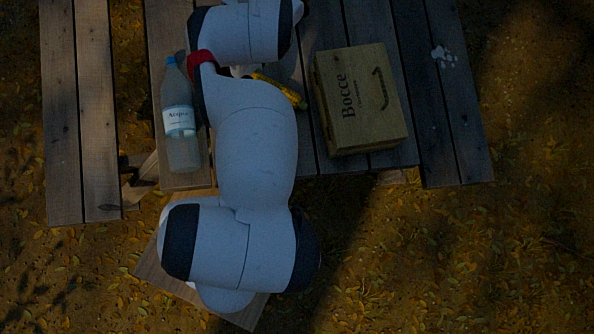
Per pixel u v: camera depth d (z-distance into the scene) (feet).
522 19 6.724
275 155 1.565
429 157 4.749
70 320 5.707
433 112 4.842
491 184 6.248
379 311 5.878
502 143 6.366
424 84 4.896
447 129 4.813
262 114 1.640
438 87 4.896
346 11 3.909
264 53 2.214
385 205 6.137
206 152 3.632
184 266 1.641
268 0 2.095
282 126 1.646
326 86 3.458
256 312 3.849
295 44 3.833
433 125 4.815
